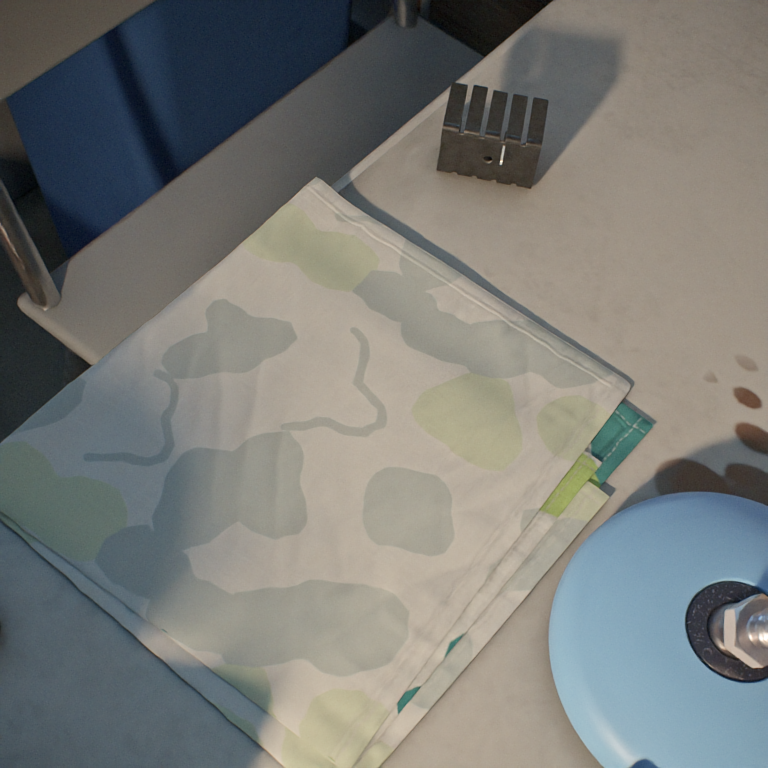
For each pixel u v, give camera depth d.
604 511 0.375
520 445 0.379
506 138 0.418
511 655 0.347
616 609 0.332
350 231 0.416
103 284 0.745
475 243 0.425
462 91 0.426
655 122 0.468
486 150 0.424
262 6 0.938
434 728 0.333
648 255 0.432
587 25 0.492
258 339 0.386
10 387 1.208
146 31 0.847
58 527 0.344
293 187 0.805
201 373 0.377
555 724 0.338
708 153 0.463
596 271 0.425
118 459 0.358
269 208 0.793
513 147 0.420
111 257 0.757
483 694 0.340
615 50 0.486
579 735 0.329
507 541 0.361
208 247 0.770
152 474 0.357
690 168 0.457
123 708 0.325
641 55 0.487
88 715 0.323
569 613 0.336
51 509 0.346
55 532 0.343
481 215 0.432
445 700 0.337
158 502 0.352
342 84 0.861
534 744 0.334
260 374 0.379
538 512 0.368
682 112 0.473
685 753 0.315
